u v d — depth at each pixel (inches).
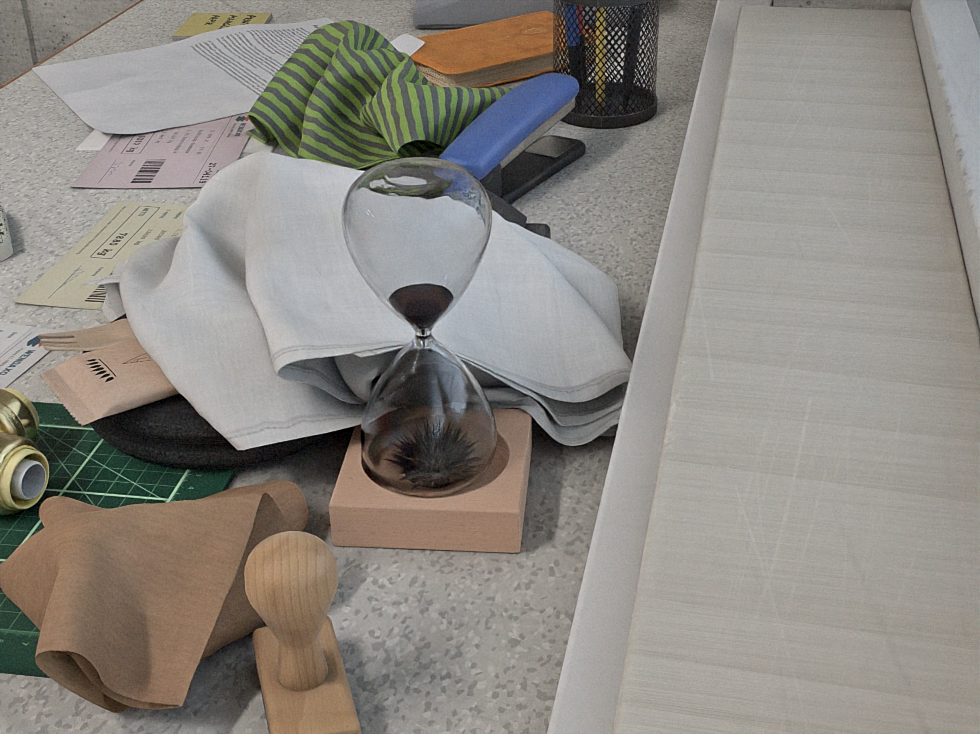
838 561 17.10
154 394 23.11
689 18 48.72
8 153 38.23
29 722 18.85
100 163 37.32
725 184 27.93
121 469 24.03
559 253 26.98
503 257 25.81
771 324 22.60
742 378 21.09
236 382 22.70
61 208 34.72
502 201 29.52
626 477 20.43
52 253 32.34
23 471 22.31
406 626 20.39
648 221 33.24
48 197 35.37
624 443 21.24
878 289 23.63
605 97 38.53
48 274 31.26
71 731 18.68
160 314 23.50
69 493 23.42
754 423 19.95
